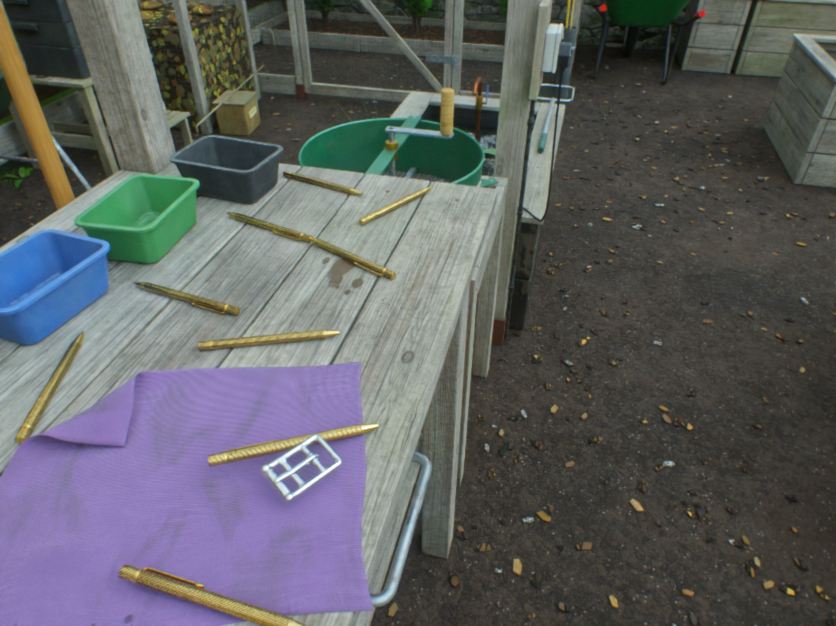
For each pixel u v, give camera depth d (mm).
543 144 2045
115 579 394
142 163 881
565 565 1314
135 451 478
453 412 1035
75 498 443
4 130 2785
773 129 3203
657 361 1838
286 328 602
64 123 2852
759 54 4065
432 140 1374
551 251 2334
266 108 3582
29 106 774
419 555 1330
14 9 2458
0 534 420
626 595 1262
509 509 1424
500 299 1788
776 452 1563
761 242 2398
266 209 798
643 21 3805
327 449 462
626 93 3843
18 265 621
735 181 2836
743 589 1273
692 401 1706
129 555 408
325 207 804
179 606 381
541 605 1244
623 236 2428
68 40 2482
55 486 451
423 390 535
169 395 526
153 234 664
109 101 832
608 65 4335
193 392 530
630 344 1900
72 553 405
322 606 381
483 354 1720
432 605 1242
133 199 749
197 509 436
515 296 1872
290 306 631
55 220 772
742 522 1400
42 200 2628
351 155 1386
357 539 418
